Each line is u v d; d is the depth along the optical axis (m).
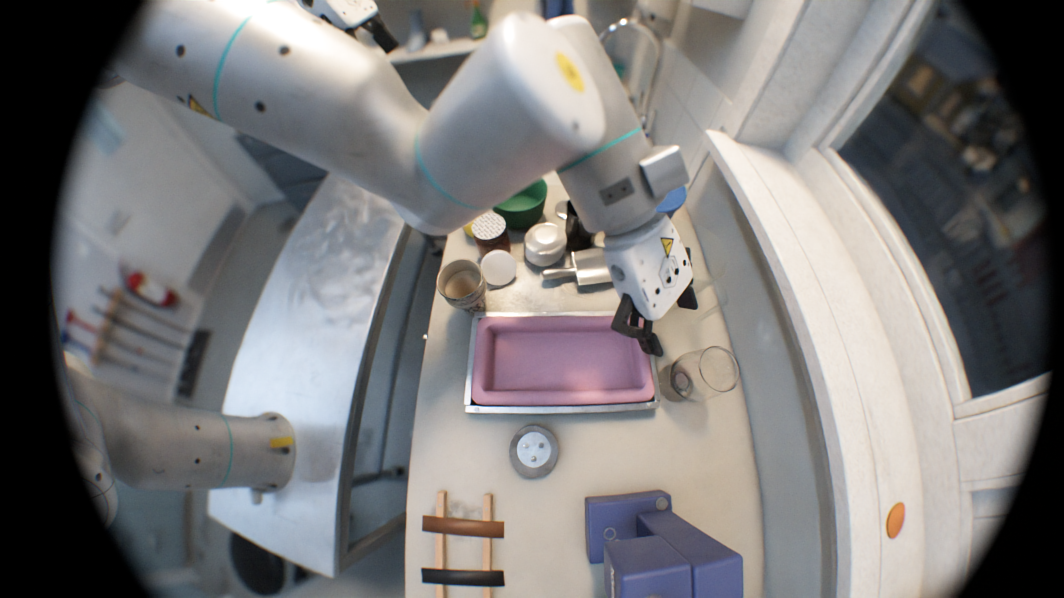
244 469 0.248
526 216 0.531
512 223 0.550
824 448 0.245
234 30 0.068
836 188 0.323
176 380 1.073
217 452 0.211
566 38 0.168
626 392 0.388
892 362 0.231
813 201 0.367
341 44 0.118
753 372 0.413
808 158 0.369
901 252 0.231
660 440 0.397
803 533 0.244
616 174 0.216
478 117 0.136
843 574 0.134
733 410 0.417
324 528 0.293
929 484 0.139
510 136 0.139
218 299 1.423
